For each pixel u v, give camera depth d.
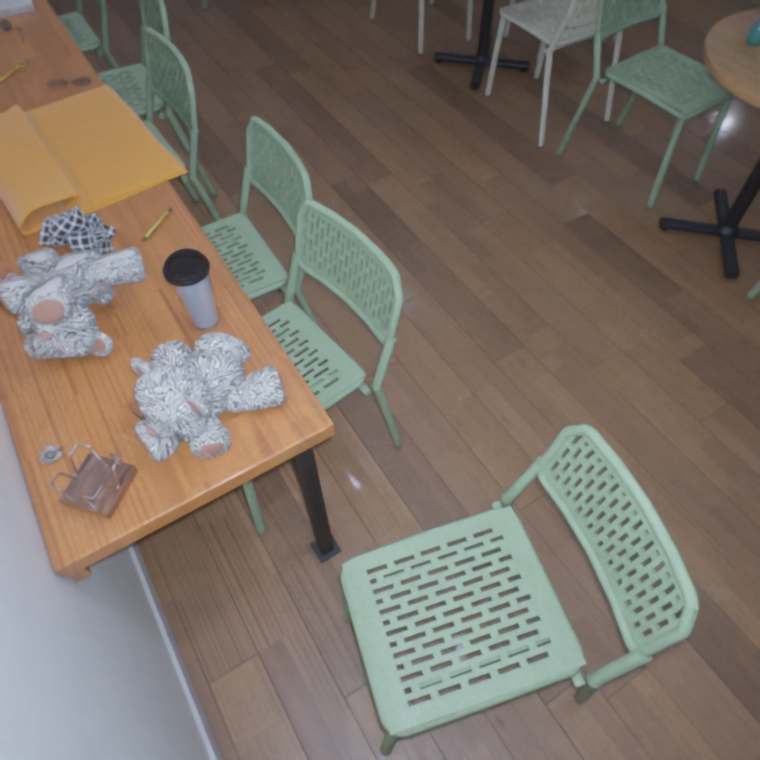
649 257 2.505
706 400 2.094
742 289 2.396
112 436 1.164
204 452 1.107
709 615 1.681
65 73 1.951
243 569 1.767
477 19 3.733
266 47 3.554
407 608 1.269
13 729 0.654
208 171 2.868
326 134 3.036
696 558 1.774
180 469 1.122
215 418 1.142
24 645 0.781
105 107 1.826
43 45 2.059
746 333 2.265
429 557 1.330
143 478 1.112
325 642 1.648
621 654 1.624
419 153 2.937
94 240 1.401
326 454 1.984
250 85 3.311
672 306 2.347
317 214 1.561
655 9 2.562
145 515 1.070
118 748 0.912
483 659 1.209
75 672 0.898
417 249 2.545
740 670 1.599
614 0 2.407
